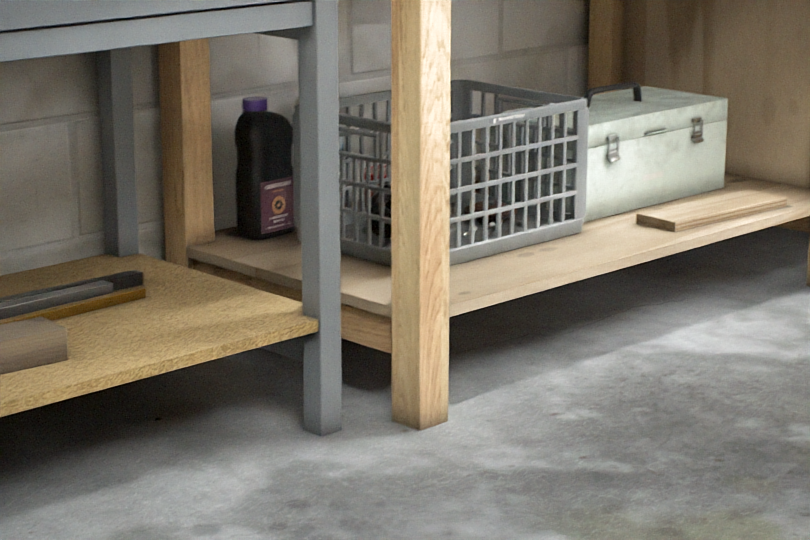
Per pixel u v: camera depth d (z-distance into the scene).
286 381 2.838
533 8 3.561
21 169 2.803
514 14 3.525
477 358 2.952
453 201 3.174
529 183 3.149
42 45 2.148
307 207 2.521
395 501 2.359
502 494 2.382
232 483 2.421
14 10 2.106
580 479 2.434
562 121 2.956
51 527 2.277
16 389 2.251
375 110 3.053
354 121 2.822
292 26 2.415
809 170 3.375
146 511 2.327
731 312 3.210
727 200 3.201
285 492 2.390
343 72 3.239
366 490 2.396
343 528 2.273
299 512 2.324
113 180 2.858
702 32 3.496
